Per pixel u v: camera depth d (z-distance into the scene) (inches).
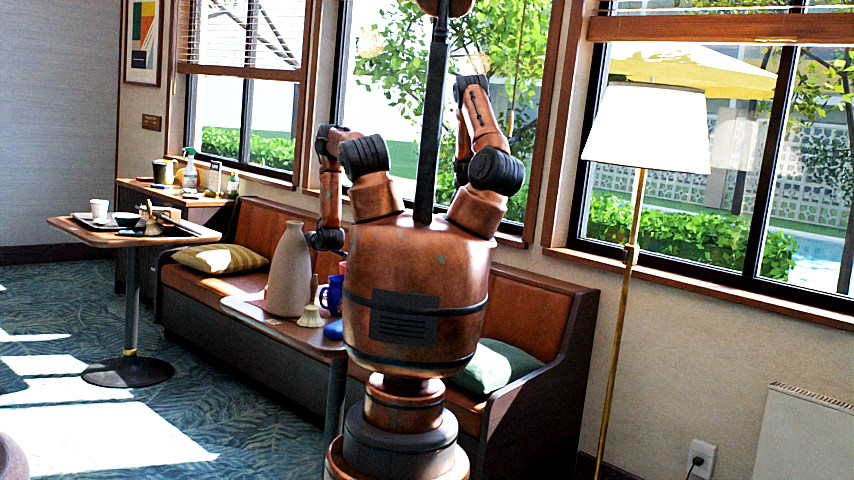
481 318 72.77
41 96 207.20
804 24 91.24
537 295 112.70
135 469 106.34
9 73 200.28
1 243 206.85
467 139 86.07
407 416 72.95
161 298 159.87
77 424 118.14
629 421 109.36
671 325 104.06
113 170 225.98
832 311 92.25
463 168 89.27
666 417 105.26
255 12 180.83
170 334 161.57
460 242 68.50
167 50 200.98
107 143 223.10
